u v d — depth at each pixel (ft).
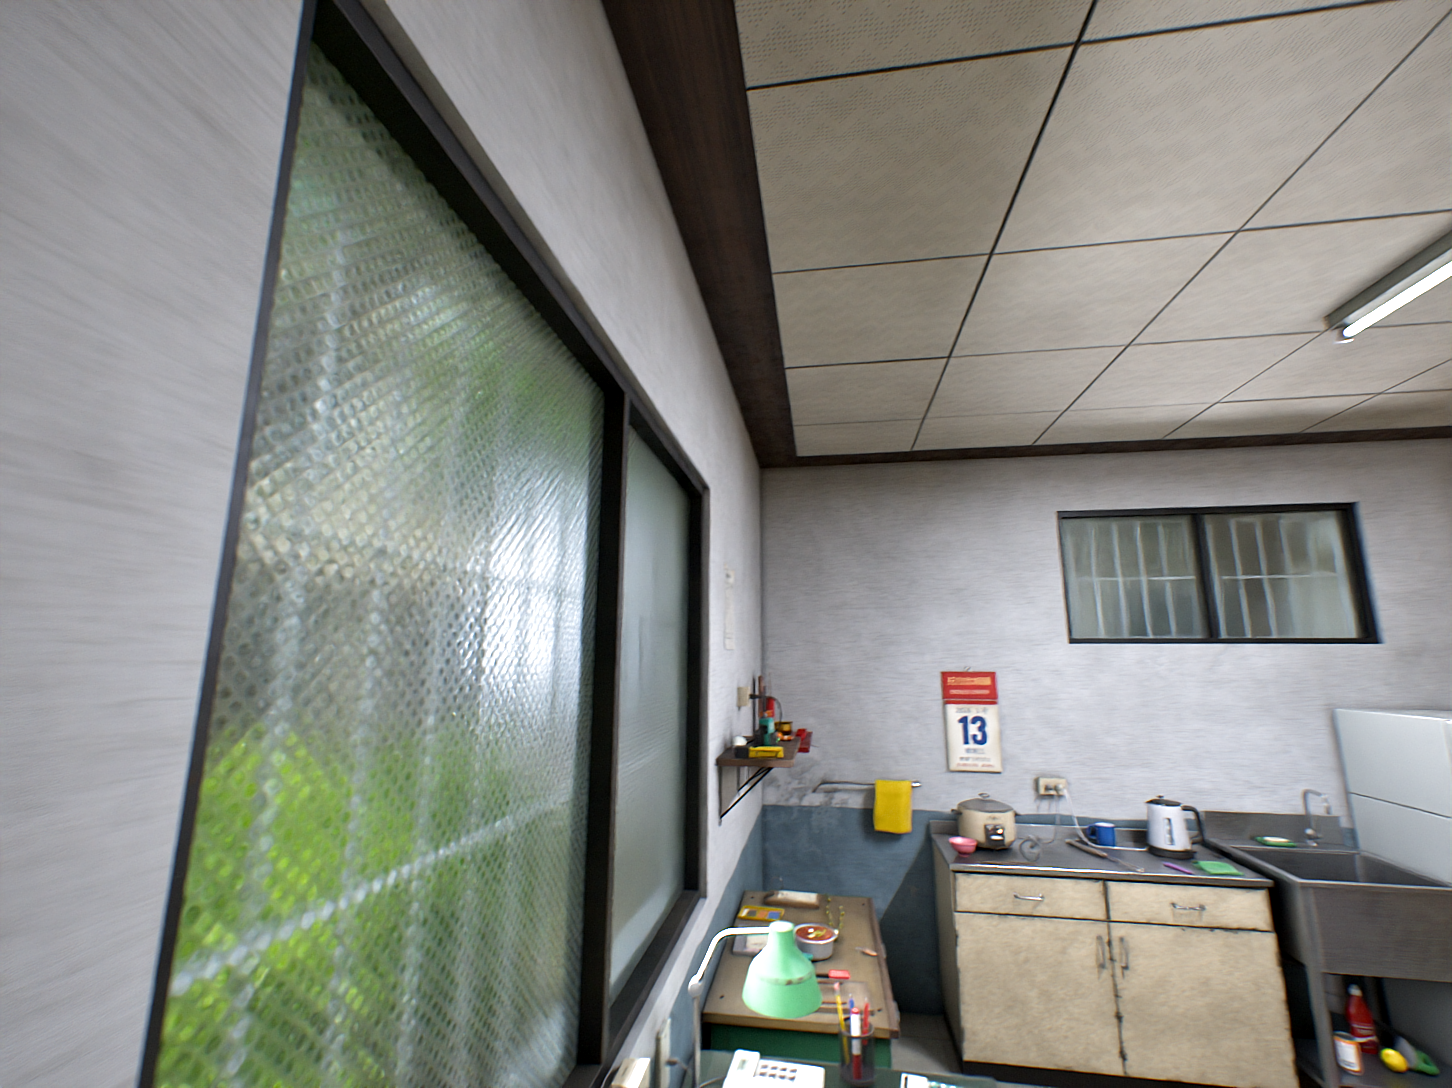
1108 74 3.925
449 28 2.041
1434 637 9.893
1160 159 4.585
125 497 1.056
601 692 3.672
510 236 2.546
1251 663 10.201
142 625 1.077
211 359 1.211
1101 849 9.507
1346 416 9.371
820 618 11.358
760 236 5.461
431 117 2.041
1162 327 6.882
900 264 5.801
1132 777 10.158
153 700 1.092
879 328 6.915
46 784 0.942
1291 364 7.755
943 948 9.618
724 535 7.461
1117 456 11.097
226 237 1.249
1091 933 8.448
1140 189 4.874
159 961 1.156
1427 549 10.126
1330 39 3.717
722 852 6.755
